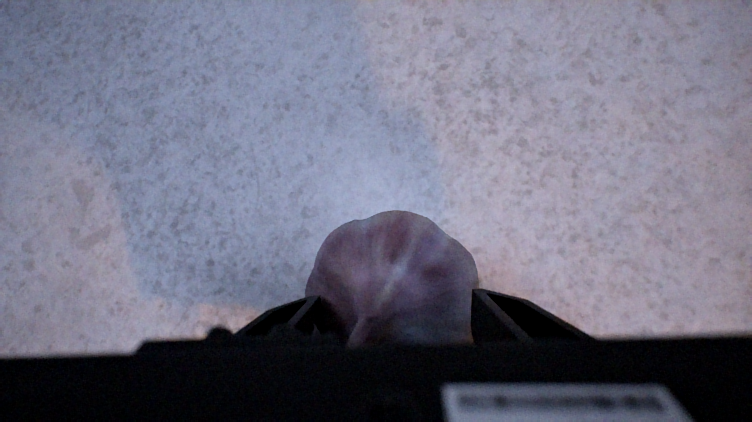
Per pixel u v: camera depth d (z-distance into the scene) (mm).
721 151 128
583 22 142
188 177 158
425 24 152
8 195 171
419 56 150
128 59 173
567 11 144
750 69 130
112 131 168
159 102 166
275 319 88
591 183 132
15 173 172
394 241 101
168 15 173
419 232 104
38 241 164
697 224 125
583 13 143
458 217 138
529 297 130
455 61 148
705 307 121
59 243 162
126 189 162
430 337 98
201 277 150
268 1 166
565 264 130
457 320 100
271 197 151
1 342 159
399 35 153
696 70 133
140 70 170
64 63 178
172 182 159
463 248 111
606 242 129
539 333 81
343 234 110
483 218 136
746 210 124
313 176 149
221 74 163
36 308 159
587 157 134
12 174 172
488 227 136
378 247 101
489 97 143
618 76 137
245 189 153
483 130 142
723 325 119
